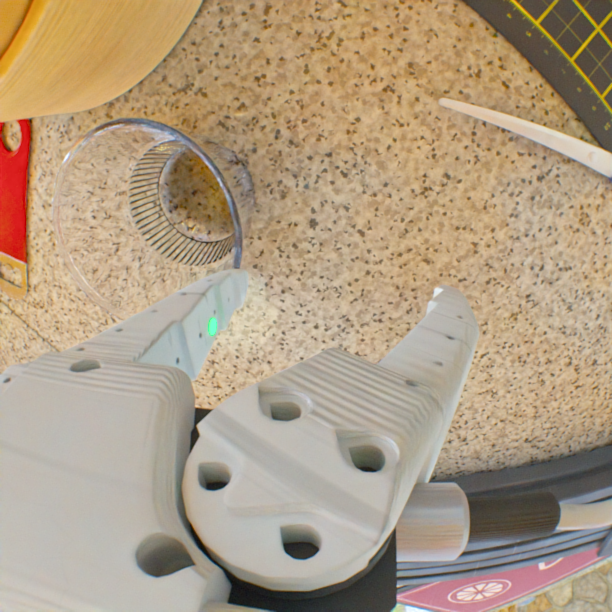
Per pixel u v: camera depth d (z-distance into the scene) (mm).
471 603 411
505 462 264
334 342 227
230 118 173
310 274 208
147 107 173
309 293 213
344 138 173
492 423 246
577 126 153
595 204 170
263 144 178
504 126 152
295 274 209
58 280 229
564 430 244
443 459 267
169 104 172
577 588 1817
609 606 1611
